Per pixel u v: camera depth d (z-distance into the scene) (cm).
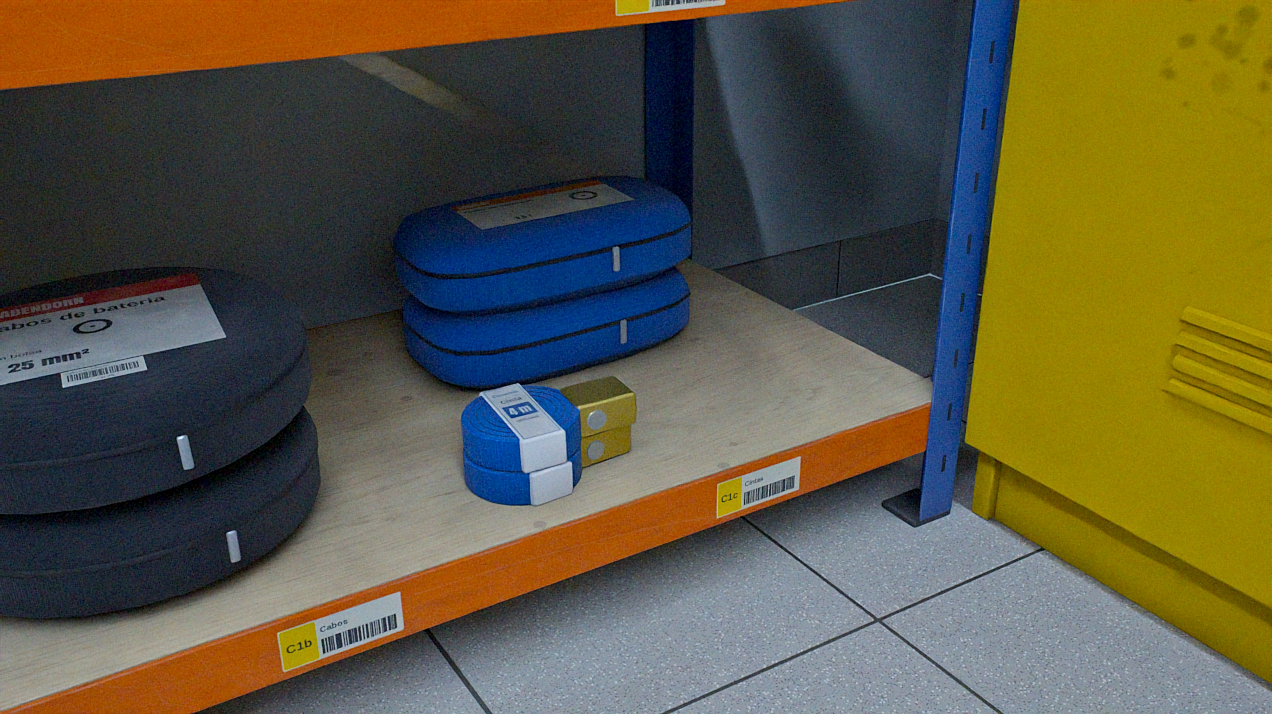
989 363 98.2
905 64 146.4
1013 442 98.0
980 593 96.3
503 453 84.5
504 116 120.1
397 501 86.7
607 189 108.9
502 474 85.1
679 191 132.5
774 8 77.6
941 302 101.6
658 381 104.7
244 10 60.3
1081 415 91.3
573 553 85.0
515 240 98.3
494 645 90.6
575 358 104.2
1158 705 84.4
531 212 103.5
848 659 88.9
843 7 138.2
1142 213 82.8
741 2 76.0
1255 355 78.1
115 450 68.7
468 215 103.3
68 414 68.2
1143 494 88.1
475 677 87.3
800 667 88.1
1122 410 88.0
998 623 92.8
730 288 125.0
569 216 102.2
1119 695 85.3
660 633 91.8
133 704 70.8
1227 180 77.0
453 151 118.5
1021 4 87.5
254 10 60.6
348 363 108.5
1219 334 79.9
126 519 71.7
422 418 98.5
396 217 117.8
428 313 102.5
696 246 139.1
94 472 68.8
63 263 103.0
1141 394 86.3
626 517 86.5
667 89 128.4
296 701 85.1
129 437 68.9
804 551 101.8
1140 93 80.9
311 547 81.3
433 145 117.2
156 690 71.2
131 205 104.2
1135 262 84.2
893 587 97.1
